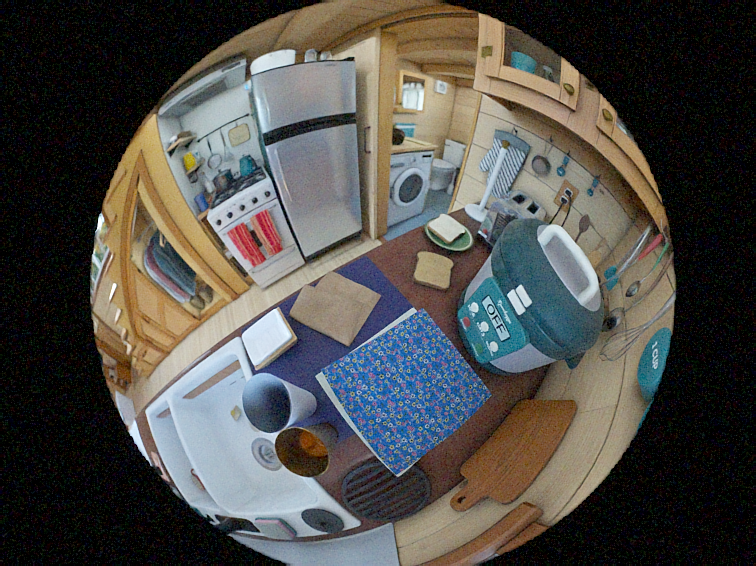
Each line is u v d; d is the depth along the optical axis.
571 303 0.139
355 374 0.336
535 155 0.367
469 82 1.109
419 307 0.426
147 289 0.535
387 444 0.259
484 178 0.634
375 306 0.423
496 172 0.479
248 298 1.426
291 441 0.188
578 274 0.156
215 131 0.591
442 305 0.430
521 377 0.323
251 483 0.223
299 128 0.694
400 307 0.424
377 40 0.276
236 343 0.341
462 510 0.101
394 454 0.242
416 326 0.396
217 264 1.062
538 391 0.292
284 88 0.405
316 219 1.267
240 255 1.080
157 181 0.276
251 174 1.000
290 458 0.158
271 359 0.313
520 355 0.221
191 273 1.092
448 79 1.184
